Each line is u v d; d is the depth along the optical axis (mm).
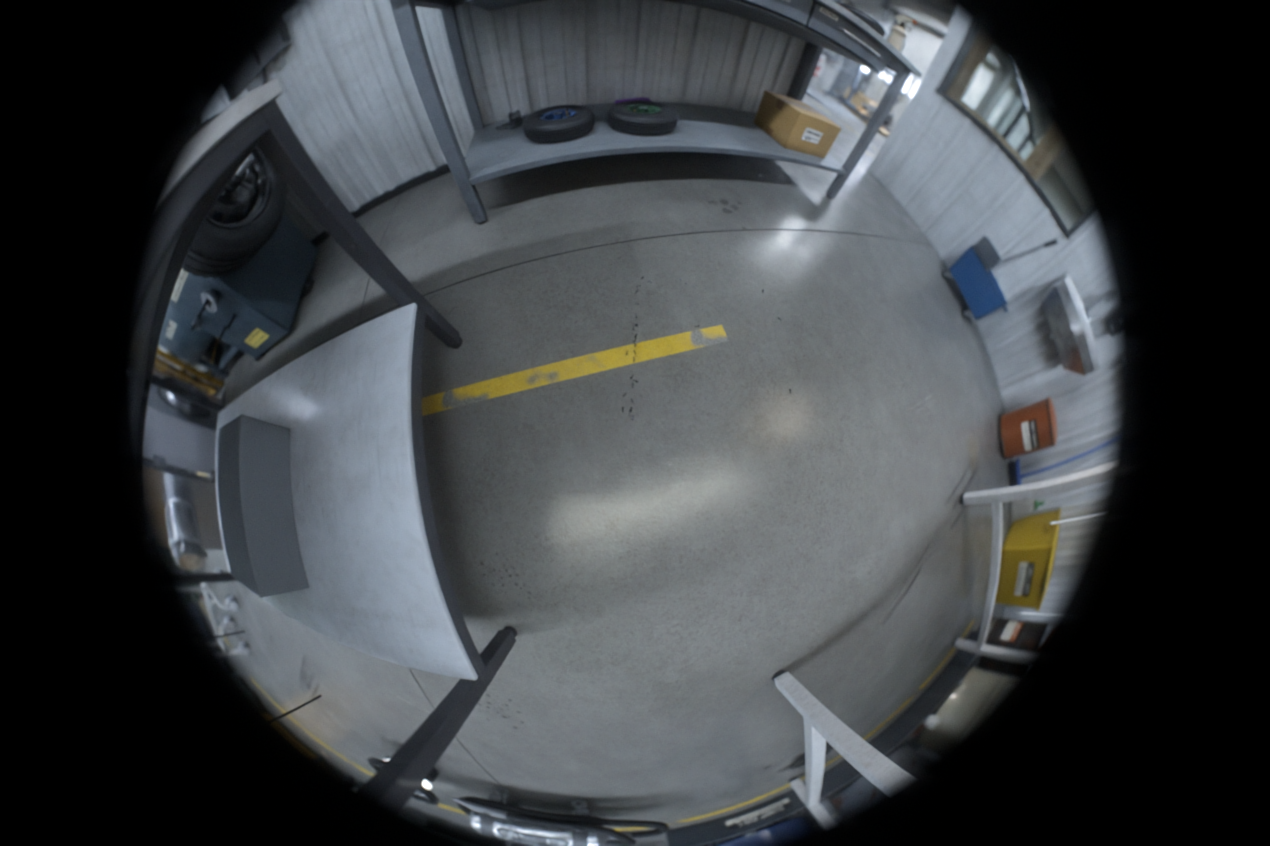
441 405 613
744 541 539
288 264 578
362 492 325
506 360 661
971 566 401
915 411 660
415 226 837
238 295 305
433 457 570
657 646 445
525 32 465
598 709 360
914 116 651
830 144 759
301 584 199
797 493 577
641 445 609
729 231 848
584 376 656
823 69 3347
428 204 886
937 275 968
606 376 658
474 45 441
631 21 501
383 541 302
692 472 592
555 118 678
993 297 605
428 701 287
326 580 241
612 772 229
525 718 324
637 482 581
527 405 627
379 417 373
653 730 327
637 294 737
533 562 509
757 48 605
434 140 787
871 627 410
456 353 662
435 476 555
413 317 444
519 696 359
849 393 670
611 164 966
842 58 2538
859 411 653
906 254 970
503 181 920
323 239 852
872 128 566
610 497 568
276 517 217
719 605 484
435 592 286
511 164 661
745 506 567
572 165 959
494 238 800
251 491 171
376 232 841
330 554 267
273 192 285
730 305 741
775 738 265
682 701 374
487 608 456
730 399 651
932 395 685
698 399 648
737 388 661
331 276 762
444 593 300
